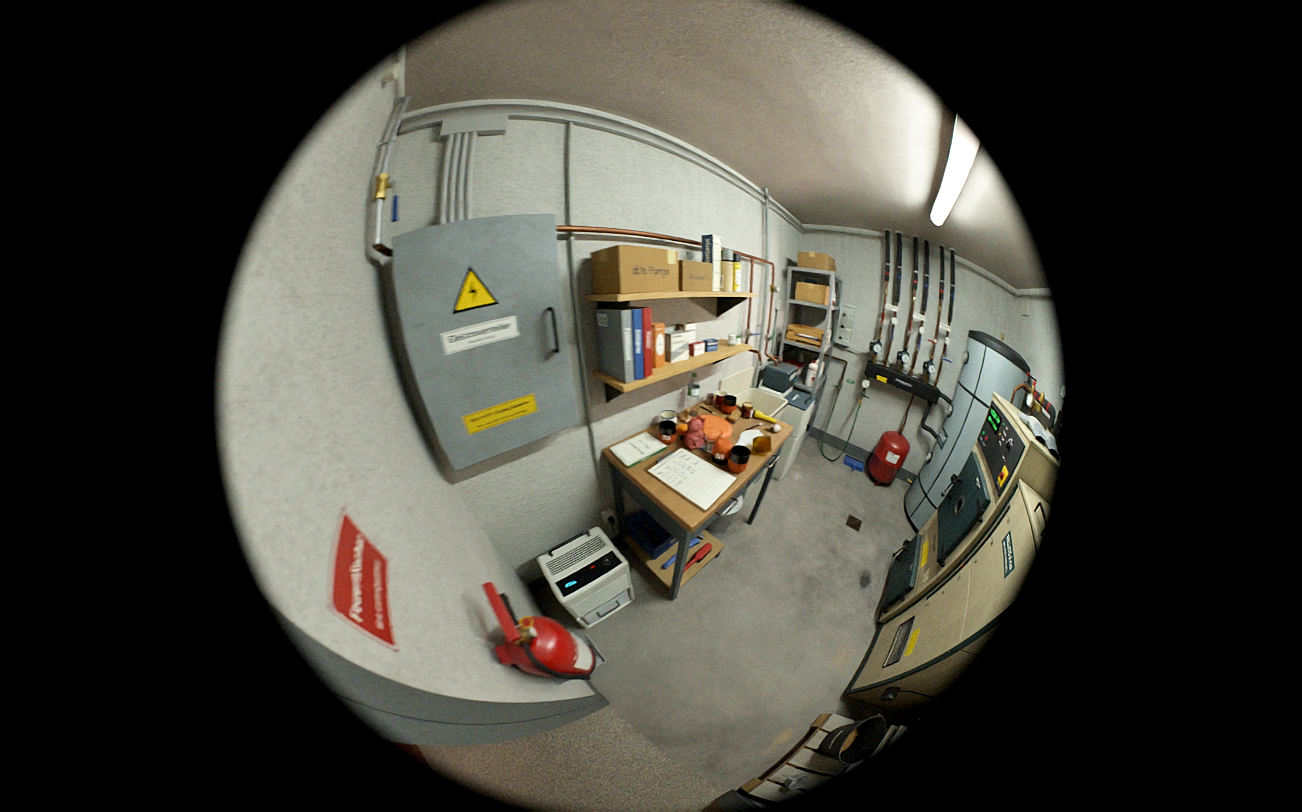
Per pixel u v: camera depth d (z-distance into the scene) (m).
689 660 0.790
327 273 0.122
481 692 0.130
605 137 0.581
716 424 1.213
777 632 0.834
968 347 0.634
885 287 1.291
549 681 0.364
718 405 1.445
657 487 0.884
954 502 0.463
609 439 1.123
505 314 0.549
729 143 0.716
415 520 0.321
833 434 2.227
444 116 0.213
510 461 0.839
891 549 1.007
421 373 0.453
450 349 0.487
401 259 0.327
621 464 1.008
